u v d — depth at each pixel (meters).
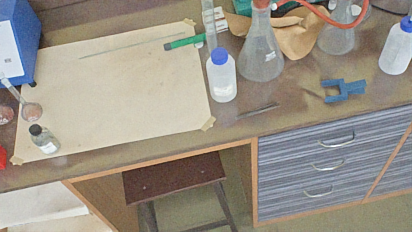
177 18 1.297
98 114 1.129
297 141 1.157
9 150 1.103
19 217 1.286
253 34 1.168
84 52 1.267
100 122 1.113
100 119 1.119
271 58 1.158
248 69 1.148
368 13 1.203
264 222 1.770
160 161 1.116
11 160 1.083
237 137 1.034
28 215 1.286
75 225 1.535
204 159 1.325
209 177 1.288
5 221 1.284
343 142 1.154
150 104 1.125
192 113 1.090
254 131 1.036
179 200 1.918
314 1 1.235
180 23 1.281
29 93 1.203
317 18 1.195
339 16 1.211
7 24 1.114
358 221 1.760
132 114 1.114
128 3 1.365
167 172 1.316
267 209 1.620
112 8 1.362
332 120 1.101
